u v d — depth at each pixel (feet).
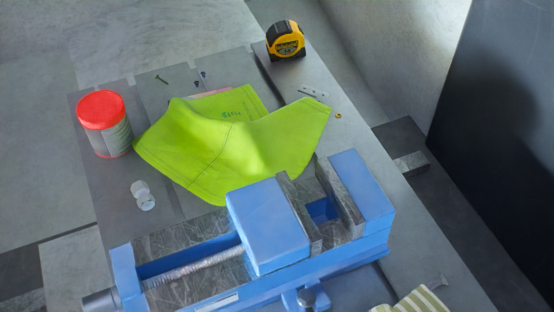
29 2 4.723
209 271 2.348
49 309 3.333
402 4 4.244
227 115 3.237
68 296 3.390
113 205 2.836
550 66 2.914
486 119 3.583
